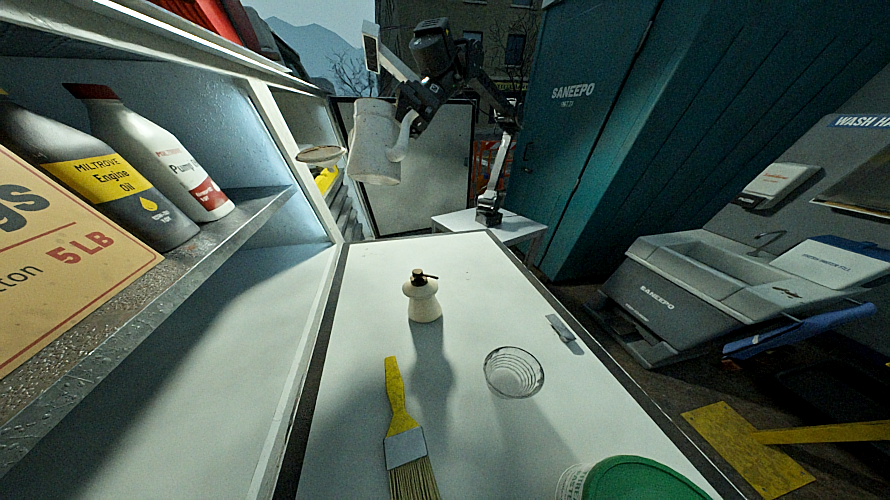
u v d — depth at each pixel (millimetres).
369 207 1526
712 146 1142
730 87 928
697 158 1172
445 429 316
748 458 966
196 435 307
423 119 428
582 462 287
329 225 718
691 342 1043
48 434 308
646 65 913
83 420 322
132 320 209
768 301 773
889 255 729
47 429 152
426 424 321
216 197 409
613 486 198
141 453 291
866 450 938
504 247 745
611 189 1205
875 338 1221
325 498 259
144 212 289
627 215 1411
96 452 292
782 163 888
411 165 1425
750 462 955
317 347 426
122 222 270
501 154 886
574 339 422
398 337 445
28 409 147
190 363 395
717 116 1018
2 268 176
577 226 1447
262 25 942
